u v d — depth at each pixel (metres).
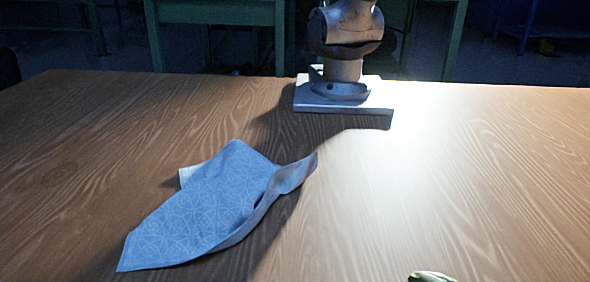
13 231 0.319
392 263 0.298
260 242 0.315
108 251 0.301
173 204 0.330
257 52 2.693
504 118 0.569
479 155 0.462
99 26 3.292
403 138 0.499
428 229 0.336
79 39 3.949
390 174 0.417
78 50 3.548
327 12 0.541
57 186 0.379
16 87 0.630
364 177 0.410
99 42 3.339
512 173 0.426
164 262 0.289
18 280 0.273
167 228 0.316
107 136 0.480
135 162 0.425
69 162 0.421
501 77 3.147
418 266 0.296
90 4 3.193
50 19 4.901
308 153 0.455
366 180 0.405
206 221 0.315
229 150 0.388
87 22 4.755
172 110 0.562
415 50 3.934
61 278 0.275
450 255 0.307
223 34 2.723
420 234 0.329
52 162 0.420
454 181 0.408
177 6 1.707
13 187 0.375
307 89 0.624
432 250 0.312
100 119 0.526
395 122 0.545
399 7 2.473
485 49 4.061
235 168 0.356
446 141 0.494
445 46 4.141
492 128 0.535
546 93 0.678
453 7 7.154
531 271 0.294
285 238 0.320
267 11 1.699
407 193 0.385
